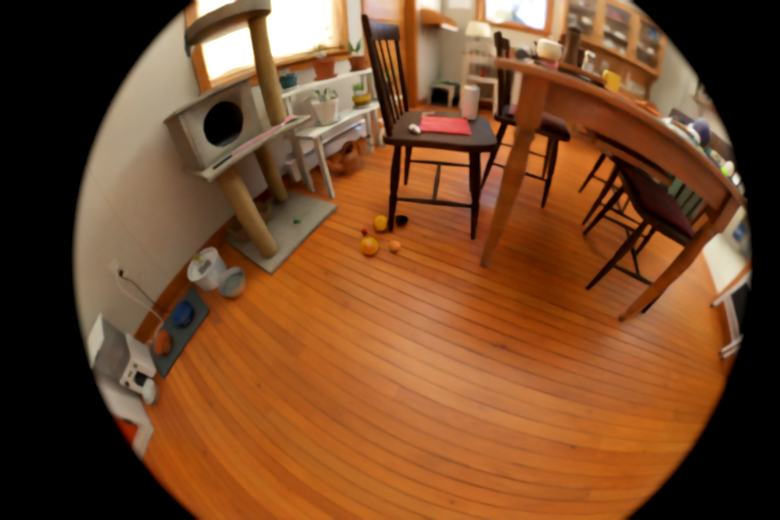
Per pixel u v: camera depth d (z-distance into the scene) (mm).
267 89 629
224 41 518
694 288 767
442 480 455
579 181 1430
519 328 759
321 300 845
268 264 920
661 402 451
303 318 795
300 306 826
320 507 375
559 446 475
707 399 321
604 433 461
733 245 1032
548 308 801
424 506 399
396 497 420
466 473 465
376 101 1304
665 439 333
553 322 762
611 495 282
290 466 455
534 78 366
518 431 534
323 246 1021
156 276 684
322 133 963
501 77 792
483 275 909
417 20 1582
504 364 680
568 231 1074
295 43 876
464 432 550
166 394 500
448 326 778
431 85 2348
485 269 928
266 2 332
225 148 605
